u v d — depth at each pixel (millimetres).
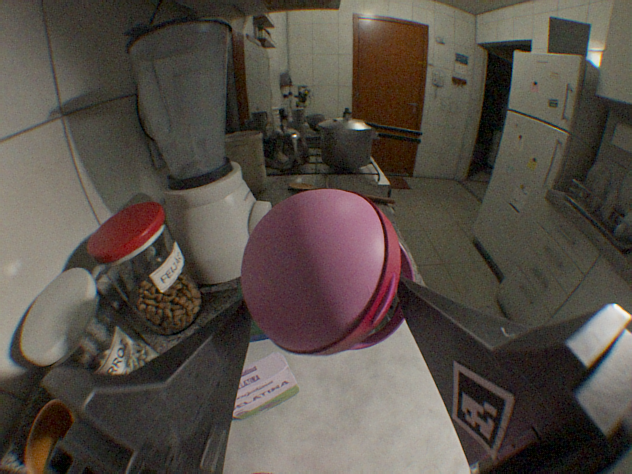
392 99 2368
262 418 175
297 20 1770
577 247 578
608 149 484
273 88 1526
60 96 122
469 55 1858
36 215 125
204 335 63
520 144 1039
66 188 178
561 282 671
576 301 551
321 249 63
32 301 109
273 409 184
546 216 794
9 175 75
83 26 100
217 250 299
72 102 149
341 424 171
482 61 1849
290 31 1858
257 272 69
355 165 782
